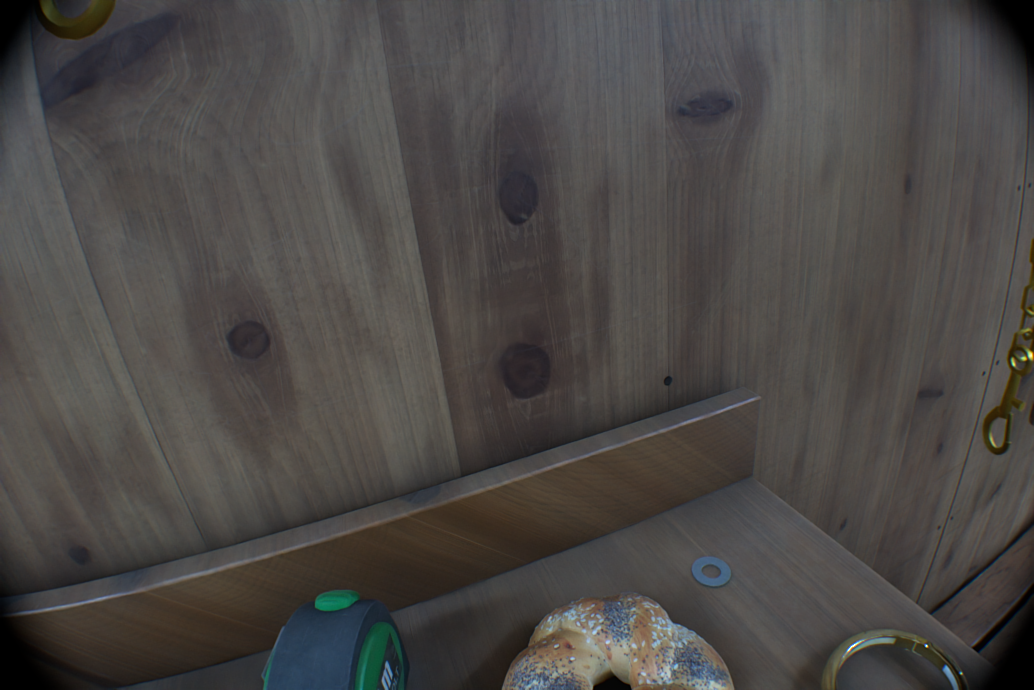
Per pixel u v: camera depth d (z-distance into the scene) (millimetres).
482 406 272
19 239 176
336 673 163
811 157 296
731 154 276
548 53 226
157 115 181
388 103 210
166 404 216
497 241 246
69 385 199
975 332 428
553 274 262
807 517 416
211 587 221
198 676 229
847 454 406
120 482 219
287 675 164
